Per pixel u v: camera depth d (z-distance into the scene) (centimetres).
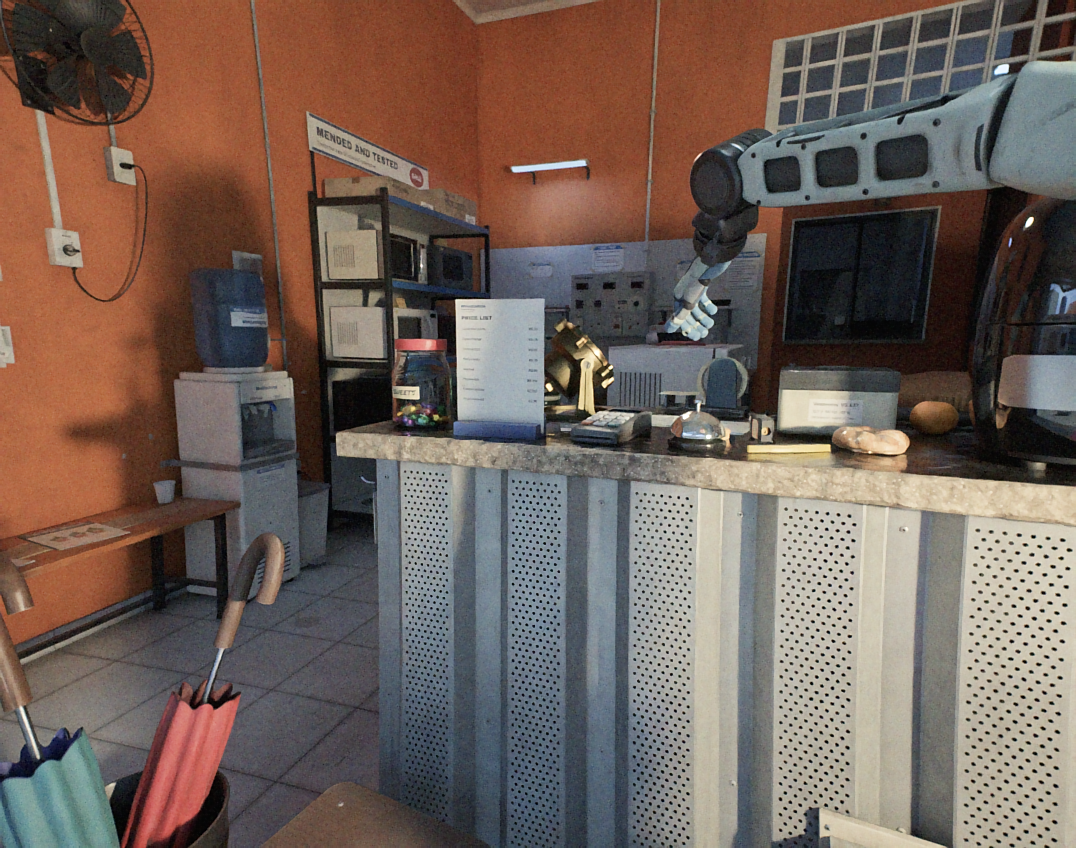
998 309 83.0
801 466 82.6
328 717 200.8
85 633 257.8
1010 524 79.2
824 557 86.5
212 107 297.2
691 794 97.4
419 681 112.5
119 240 260.7
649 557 98.8
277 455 287.6
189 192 287.1
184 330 286.4
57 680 228.7
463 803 114.2
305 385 354.4
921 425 107.2
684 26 464.7
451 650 109.4
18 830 88.4
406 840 94.9
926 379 220.4
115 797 108.3
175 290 282.0
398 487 113.3
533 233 521.2
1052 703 83.7
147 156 270.3
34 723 206.1
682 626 94.5
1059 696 83.4
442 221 401.5
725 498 93.5
